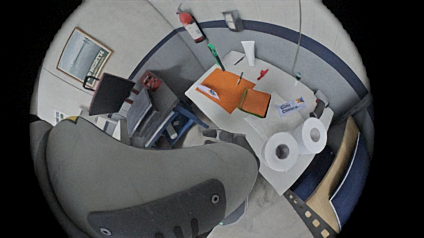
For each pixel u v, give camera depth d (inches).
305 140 7.04
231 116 16.27
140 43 25.06
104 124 36.01
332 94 5.42
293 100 11.07
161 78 42.70
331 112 6.75
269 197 30.75
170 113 32.28
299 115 10.58
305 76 9.43
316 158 11.15
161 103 32.61
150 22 20.24
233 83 17.85
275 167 8.18
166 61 37.90
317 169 9.53
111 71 24.90
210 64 40.86
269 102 13.36
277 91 13.32
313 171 10.10
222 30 16.21
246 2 5.58
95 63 17.29
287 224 19.04
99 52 15.73
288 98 12.09
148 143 34.44
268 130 12.77
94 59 15.88
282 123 11.89
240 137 4.05
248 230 27.72
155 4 13.45
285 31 6.19
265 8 4.79
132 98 39.79
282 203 26.21
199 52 36.80
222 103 17.73
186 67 46.07
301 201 5.29
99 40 12.28
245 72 17.28
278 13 4.18
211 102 18.96
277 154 11.17
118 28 14.36
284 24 5.21
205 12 12.59
